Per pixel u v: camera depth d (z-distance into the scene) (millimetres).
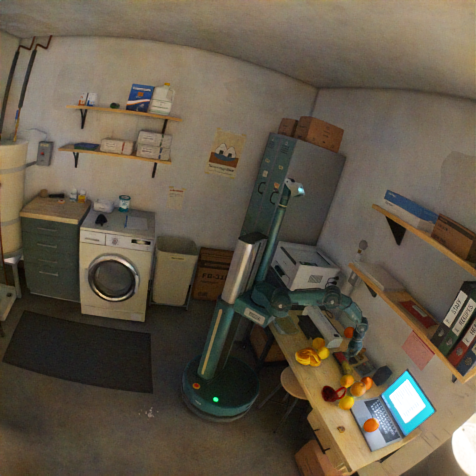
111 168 2281
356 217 1877
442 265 1167
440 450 935
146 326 2360
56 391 1376
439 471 809
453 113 1077
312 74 2015
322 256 2113
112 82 1935
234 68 2177
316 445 1347
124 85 1984
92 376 1642
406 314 1119
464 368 729
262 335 2228
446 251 941
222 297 1501
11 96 1604
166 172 2451
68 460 959
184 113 2259
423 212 1112
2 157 1486
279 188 2044
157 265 2463
